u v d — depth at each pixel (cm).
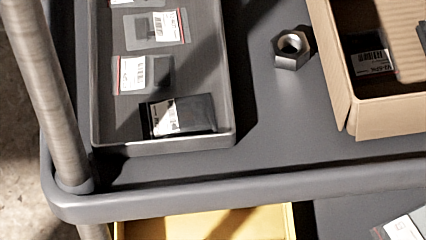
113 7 84.8
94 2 85.1
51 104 63.1
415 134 76.7
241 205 74.4
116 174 75.8
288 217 107.4
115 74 80.8
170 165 76.1
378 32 81.4
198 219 111.4
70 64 81.9
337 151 76.1
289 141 76.8
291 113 78.3
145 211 73.6
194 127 76.8
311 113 78.2
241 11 84.4
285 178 72.5
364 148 76.2
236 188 72.4
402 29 82.1
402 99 72.6
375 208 111.7
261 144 76.8
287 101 78.9
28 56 58.6
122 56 81.8
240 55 81.7
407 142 76.3
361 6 83.7
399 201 112.1
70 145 67.8
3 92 142.0
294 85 79.8
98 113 78.6
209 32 82.8
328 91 79.3
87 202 72.1
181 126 76.8
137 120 78.2
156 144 75.1
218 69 80.6
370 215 111.3
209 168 75.8
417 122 75.0
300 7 84.3
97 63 81.5
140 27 82.9
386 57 80.3
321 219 111.2
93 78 79.1
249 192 72.8
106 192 72.8
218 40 82.3
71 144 67.8
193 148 76.1
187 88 79.7
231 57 81.6
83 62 82.0
